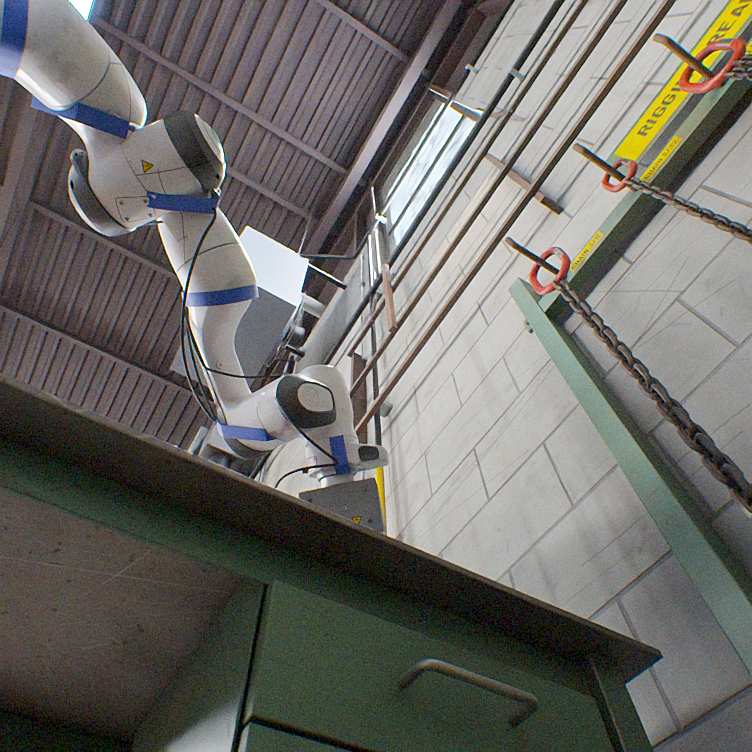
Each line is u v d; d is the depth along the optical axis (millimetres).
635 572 878
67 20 612
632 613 850
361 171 6065
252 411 838
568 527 1053
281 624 493
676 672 750
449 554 1369
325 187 6713
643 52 1700
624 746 592
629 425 976
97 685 695
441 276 2435
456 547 1356
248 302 864
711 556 716
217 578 604
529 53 2660
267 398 821
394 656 531
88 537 570
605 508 994
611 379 1139
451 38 5979
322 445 863
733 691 679
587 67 2051
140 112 746
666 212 1233
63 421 499
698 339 984
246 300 836
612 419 992
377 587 611
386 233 4452
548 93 2301
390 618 586
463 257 2294
